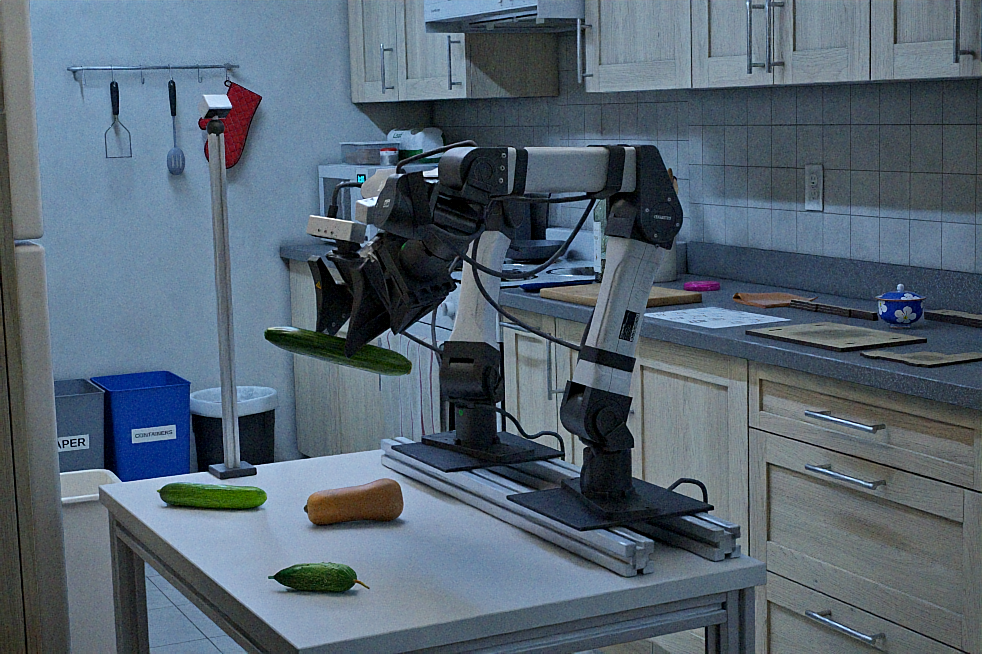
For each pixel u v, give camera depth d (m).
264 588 1.920
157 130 5.677
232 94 5.710
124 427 5.387
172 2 5.651
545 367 4.139
